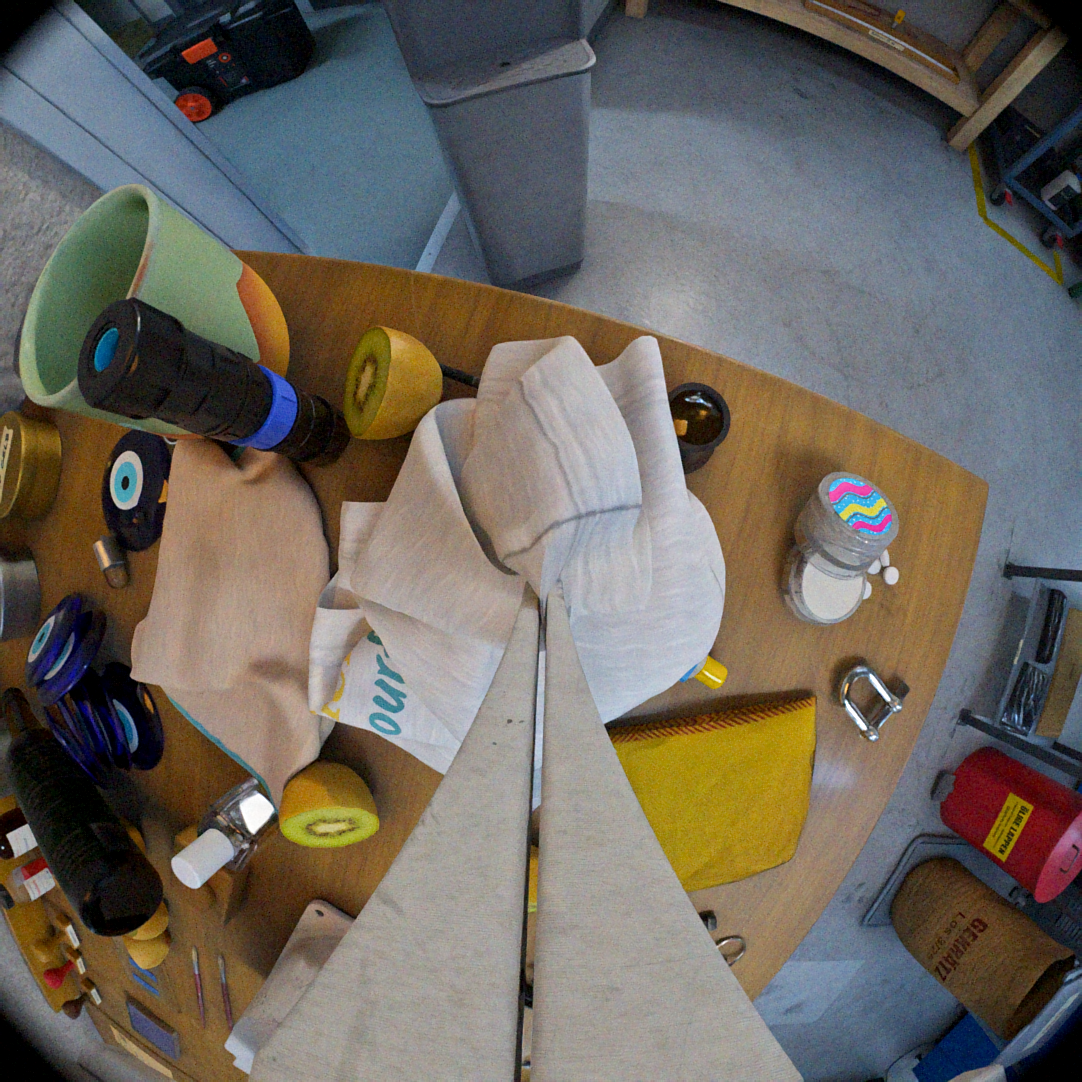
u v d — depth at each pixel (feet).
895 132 3.352
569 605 0.436
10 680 0.724
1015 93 1.960
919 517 0.606
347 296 0.657
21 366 0.317
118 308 0.257
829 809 0.614
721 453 0.626
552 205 2.565
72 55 0.332
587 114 1.853
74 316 0.393
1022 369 3.297
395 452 0.652
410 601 0.497
